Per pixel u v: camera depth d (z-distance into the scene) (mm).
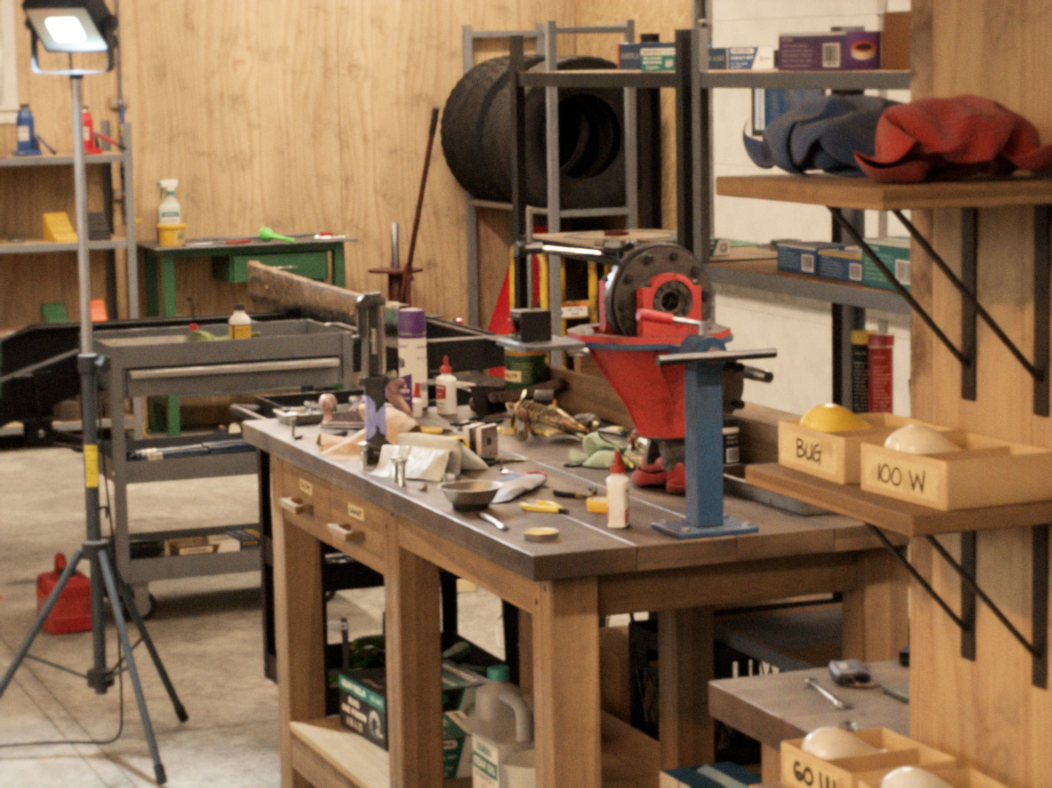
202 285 12160
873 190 2264
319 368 8021
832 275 5031
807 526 4510
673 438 4649
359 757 5622
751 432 5159
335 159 12329
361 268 12437
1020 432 2493
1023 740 2524
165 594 8364
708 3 11178
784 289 5095
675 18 11626
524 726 5008
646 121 6527
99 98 11884
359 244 12420
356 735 5805
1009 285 2494
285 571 5894
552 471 5158
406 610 5145
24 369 8405
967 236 2552
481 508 4728
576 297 12397
